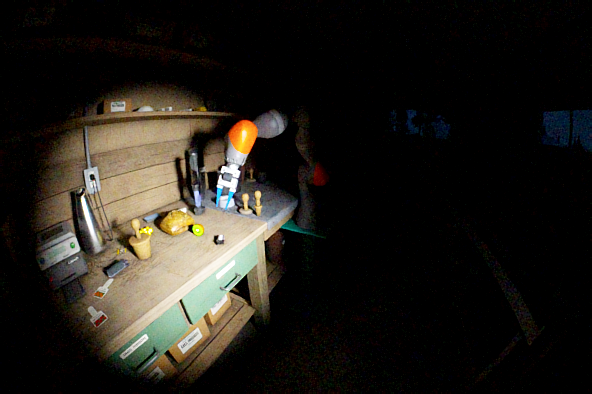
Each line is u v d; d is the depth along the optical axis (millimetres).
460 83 3824
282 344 1181
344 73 5025
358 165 5761
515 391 425
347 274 1960
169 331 492
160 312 459
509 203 2814
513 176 3386
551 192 1917
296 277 1884
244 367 971
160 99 1033
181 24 812
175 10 856
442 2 1277
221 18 1270
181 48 867
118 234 777
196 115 1125
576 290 727
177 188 1296
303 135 1134
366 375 937
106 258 582
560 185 1665
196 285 615
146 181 1041
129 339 335
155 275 575
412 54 3009
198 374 693
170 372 621
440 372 839
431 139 2643
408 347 1098
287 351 1128
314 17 2203
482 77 2941
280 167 2648
